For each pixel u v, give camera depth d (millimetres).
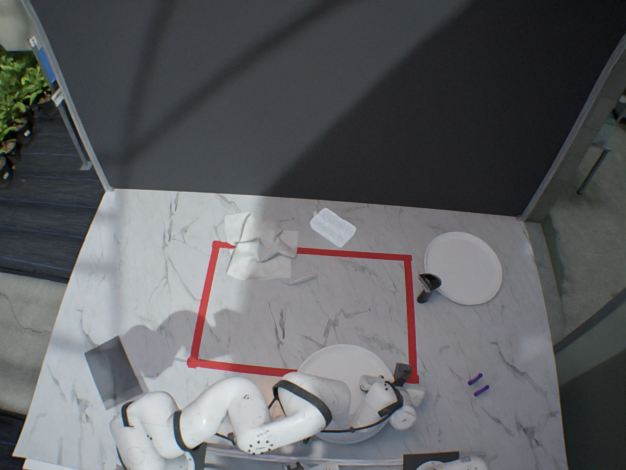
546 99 1120
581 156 2028
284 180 1541
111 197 1592
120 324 1271
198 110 1275
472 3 900
